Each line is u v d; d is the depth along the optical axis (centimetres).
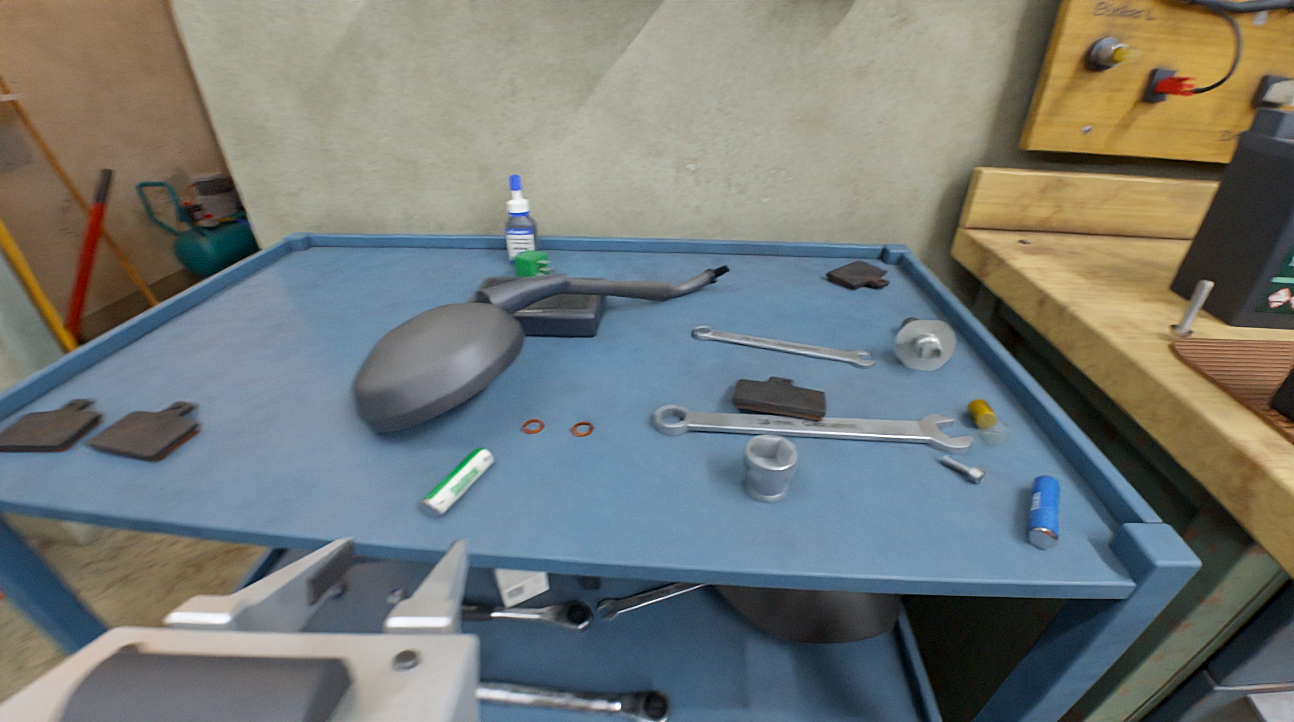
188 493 30.3
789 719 49.3
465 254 64.6
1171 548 24.0
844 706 50.1
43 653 99.5
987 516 28.5
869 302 52.2
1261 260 36.6
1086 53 48.9
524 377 41.0
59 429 34.1
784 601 53.5
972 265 58.2
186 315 51.0
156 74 233.8
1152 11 46.2
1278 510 24.8
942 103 56.5
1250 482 26.5
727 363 42.6
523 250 59.3
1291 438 27.1
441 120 62.3
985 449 33.3
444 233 70.1
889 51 54.4
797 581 26.0
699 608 59.7
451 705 10.9
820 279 57.2
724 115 59.4
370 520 28.8
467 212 68.3
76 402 37.0
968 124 57.4
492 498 30.2
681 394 38.9
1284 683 33.7
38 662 97.8
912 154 59.7
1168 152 52.7
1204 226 41.7
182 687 9.3
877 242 65.6
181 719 8.9
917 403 37.7
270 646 12.2
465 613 58.0
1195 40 46.9
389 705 10.7
